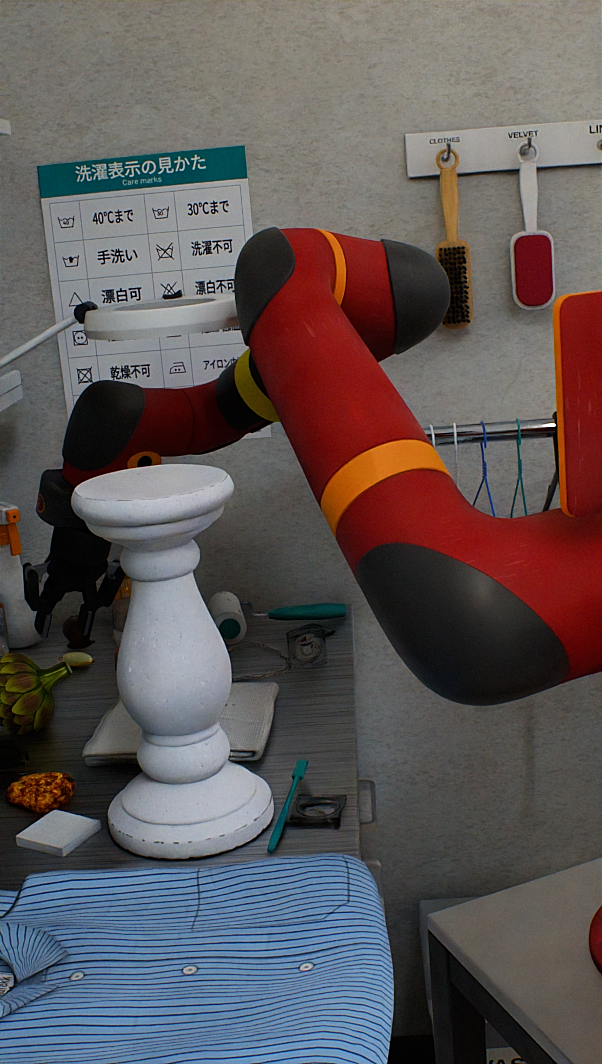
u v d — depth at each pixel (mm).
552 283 1695
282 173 1720
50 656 1732
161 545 1121
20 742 1447
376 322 1181
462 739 1918
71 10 1674
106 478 1179
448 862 1972
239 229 1738
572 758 1920
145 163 1720
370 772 1937
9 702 1429
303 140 1707
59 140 1719
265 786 1237
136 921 1018
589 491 885
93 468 1451
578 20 1654
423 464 962
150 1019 882
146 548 1125
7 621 1762
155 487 1136
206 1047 826
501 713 1905
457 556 900
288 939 969
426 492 941
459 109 1690
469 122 1693
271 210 1733
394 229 1733
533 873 1972
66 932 995
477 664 881
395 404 1003
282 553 1855
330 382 1009
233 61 1684
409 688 1900
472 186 1714
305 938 967
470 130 1684
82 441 1443
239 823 1167
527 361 1772
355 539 951
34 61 1693
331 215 1731
